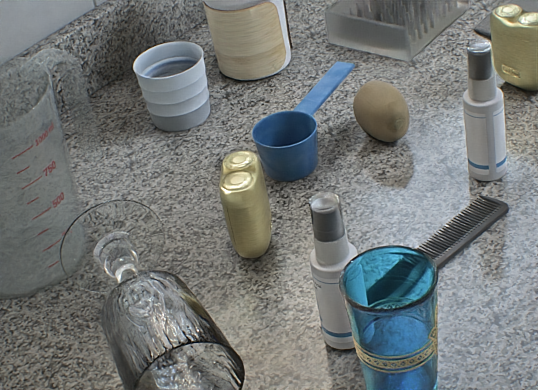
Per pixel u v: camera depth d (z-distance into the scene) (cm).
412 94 95.8
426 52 101.1
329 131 93.3
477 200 82.2
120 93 104.2
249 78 101.5
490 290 74.6
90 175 93.9
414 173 86.6
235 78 102.1
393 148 89.8
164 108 95.5
